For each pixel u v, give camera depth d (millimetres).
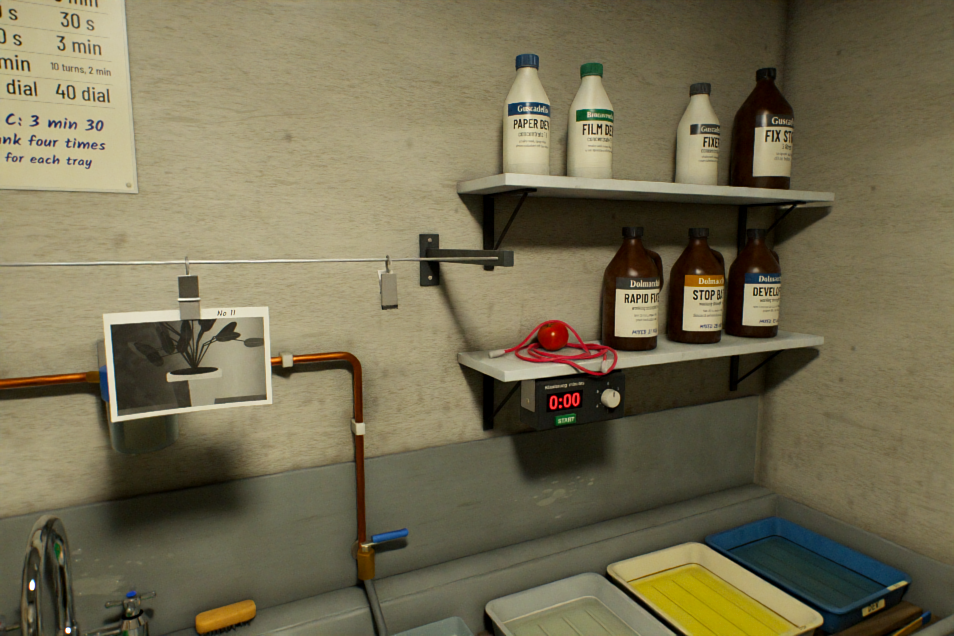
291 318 1069
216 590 1049
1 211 868
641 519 1445
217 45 968
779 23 1532
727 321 1459
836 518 1451
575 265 1332
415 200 1148
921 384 1310
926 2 1260
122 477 977
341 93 1064
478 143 1193
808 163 1514
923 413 1310
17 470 912
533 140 1086
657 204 1418
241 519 1054
